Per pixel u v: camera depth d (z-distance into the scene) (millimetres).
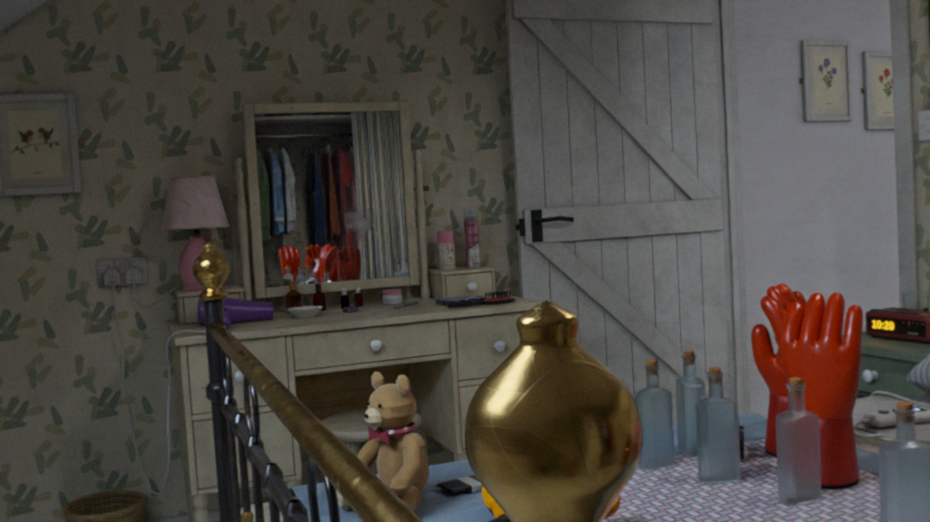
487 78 3166
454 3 3114
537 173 3131
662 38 3292
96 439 2747
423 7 3074
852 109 3731
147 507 2807
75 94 2694
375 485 536
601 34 3202
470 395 2664
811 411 1380
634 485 1438
